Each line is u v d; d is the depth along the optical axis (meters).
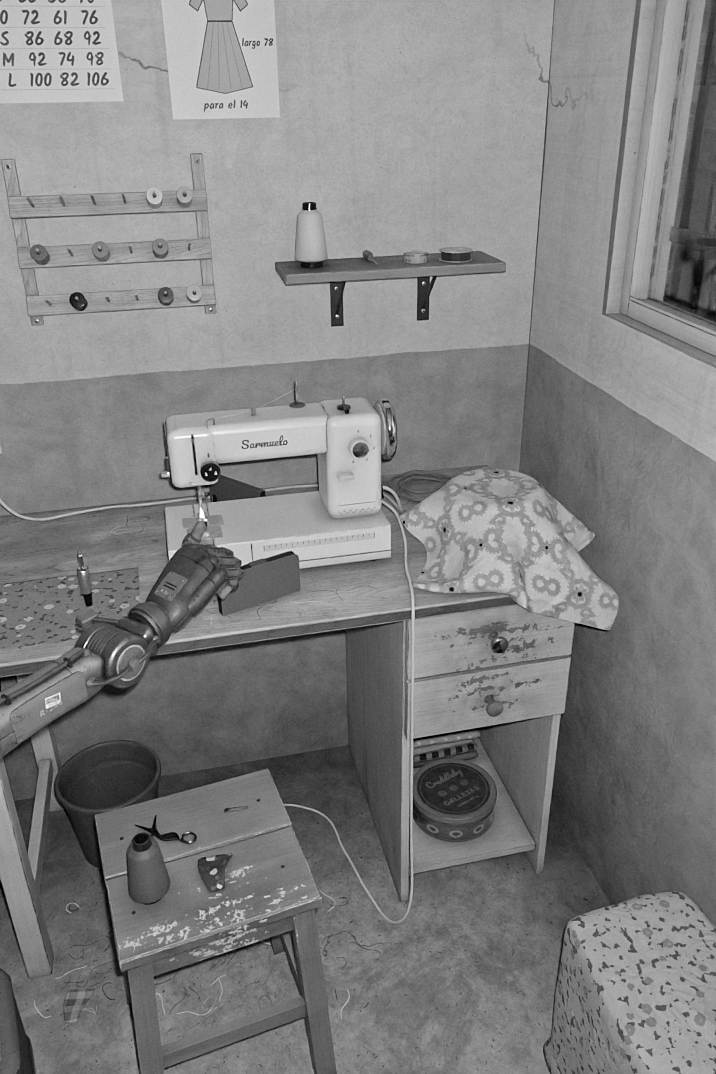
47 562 1.598
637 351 1.460
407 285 1.764
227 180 1.601
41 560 1.605
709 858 1.426
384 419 1.517
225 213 1.625
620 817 1.719
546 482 1.879
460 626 1.515
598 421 1.620
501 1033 1.570
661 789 1.551
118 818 1.442
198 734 2.139
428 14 1.556
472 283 1.792
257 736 2.182
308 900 1.292
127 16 1.454
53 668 1.072
